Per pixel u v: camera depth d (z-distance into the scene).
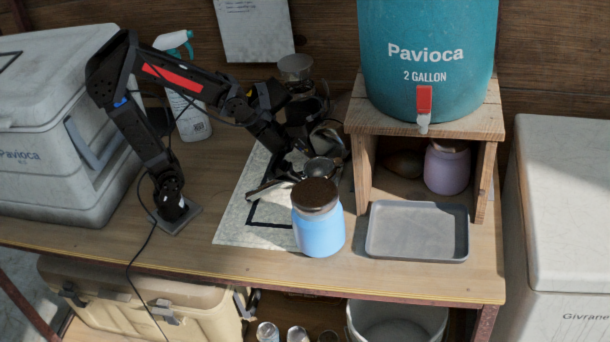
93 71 0.819
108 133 1.116
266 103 1.001
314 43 1.286
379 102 0.894
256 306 1.590
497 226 0.998
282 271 0.976
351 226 1.043
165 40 1.128
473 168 1.098
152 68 0.797
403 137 1.235
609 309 0.880
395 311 1.549
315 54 1.309
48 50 1.027
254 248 1.026
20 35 1.136
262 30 1.251
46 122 0.891
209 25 1.306
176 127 1.369
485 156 0.886
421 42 0.757
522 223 1.015
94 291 1.371
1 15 1.394
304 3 1.213
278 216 1.079
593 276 0.824
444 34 0.743
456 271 0.931
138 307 1.376
